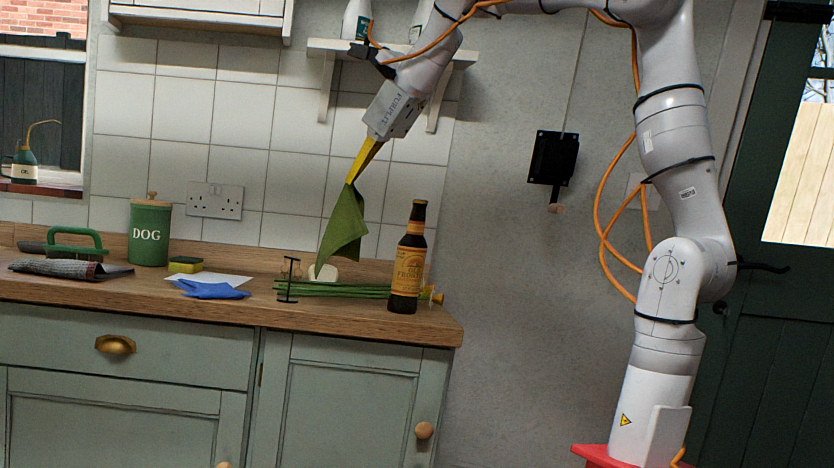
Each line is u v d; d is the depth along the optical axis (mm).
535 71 2184
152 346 1914
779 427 2396
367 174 2293
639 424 1336
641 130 1315
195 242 2384
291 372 1898
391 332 1812
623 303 2327
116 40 2263
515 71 2189
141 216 2252
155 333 1905
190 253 2395
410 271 1866
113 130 2331
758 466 2435
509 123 2226
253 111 2278
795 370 2347
